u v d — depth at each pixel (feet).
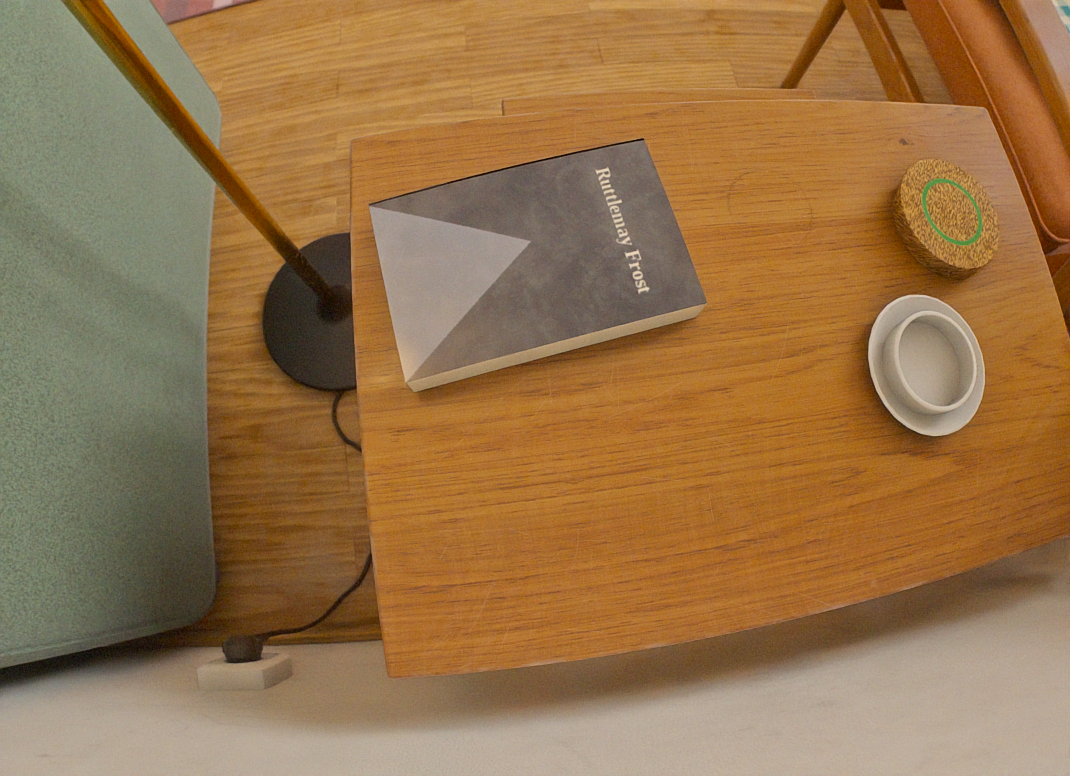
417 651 1.183
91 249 1.883
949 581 1.794
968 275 1.352
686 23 3.584
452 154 1.426
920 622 1.415
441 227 1.283
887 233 1.399
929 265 1.357
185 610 2.265
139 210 2.204
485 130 1.442
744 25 3.596
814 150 1.446
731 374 1.315
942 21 2.072
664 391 1.305
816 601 1.209
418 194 1.301
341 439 2.985
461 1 3.606
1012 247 1.402
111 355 1.989
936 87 3.543
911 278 1.373
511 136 1.438
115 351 2.017
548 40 3.530
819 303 1.354
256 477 2.936
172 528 2.215
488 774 0.966
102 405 1.885
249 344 3.086
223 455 2.957
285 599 2.806
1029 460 1.276
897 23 3.667
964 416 1.262
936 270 1.357
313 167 3.319
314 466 2.953
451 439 1.279
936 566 1.222
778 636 1.658
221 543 2.858
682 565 1.227
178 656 2.282
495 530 1.239
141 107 2.196
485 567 1.223
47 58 1.536
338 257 3.118
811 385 1.311
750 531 1.242
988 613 1.301
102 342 1.938
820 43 2.962
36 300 1.554
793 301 1.354
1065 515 1.244
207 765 1.016
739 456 1.276
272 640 2.546
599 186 1.308
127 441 2.012
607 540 1.237
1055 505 1.250
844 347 1.332
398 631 1.191
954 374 1.304
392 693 1.608
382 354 1.317
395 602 1.204
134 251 2.162
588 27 3.559
